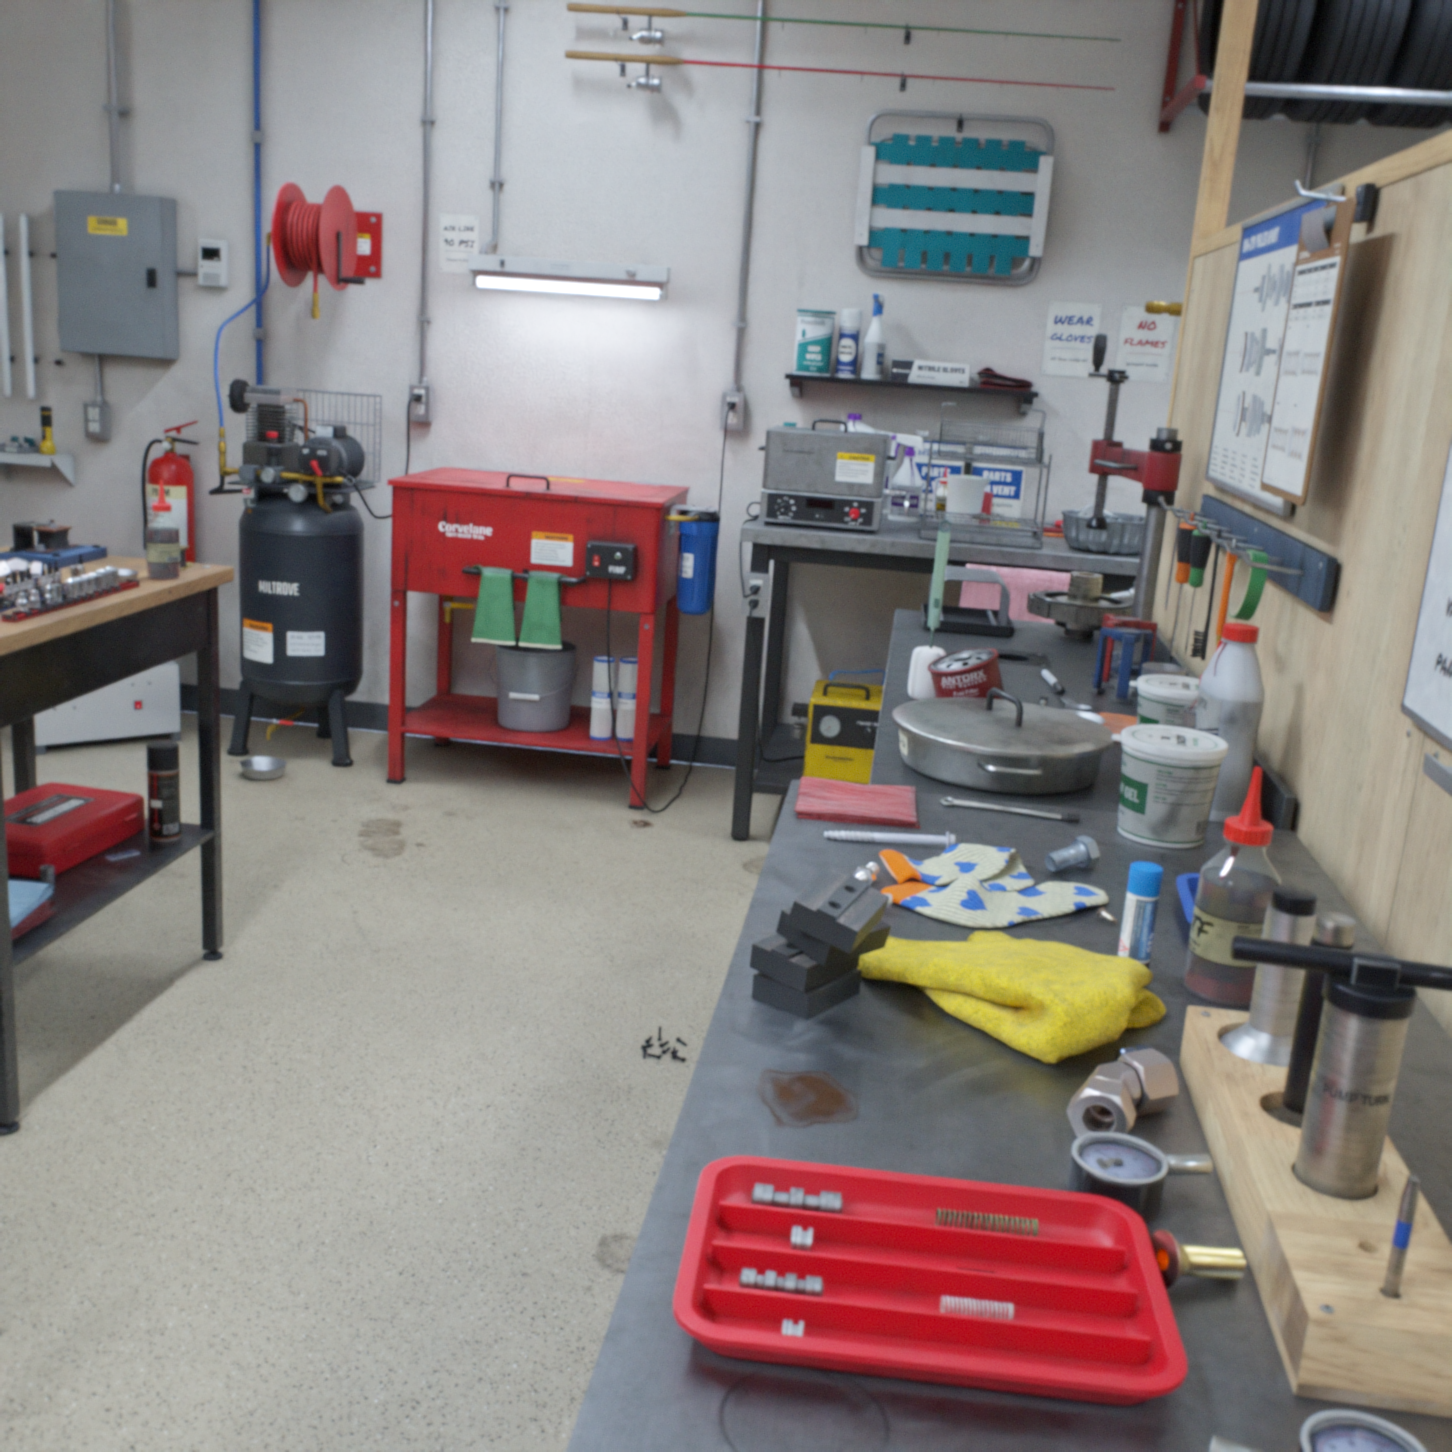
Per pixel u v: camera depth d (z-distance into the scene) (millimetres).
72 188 4920
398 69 4699
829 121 4573
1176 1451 701
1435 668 1286
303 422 4780
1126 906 1236
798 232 4661
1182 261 4539
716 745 5084
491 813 4440
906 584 4876
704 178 4659
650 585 4394
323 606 4653
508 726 4685
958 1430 705
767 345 4754
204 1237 2326
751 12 4528
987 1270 827
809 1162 927
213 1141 2594
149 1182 2460
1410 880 1337
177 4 4738
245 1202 2424
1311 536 1788
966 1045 1100
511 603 4387
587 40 4607
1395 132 4382
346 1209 2425
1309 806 1682
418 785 4657
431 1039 3018
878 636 4928
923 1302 795
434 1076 2871
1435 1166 976
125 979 3187
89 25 4789
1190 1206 909
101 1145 2557
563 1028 3106
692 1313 740
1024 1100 1025
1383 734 1451
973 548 4034
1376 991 820
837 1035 1102
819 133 4585
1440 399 1384
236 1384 2013
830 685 4286
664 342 4793
